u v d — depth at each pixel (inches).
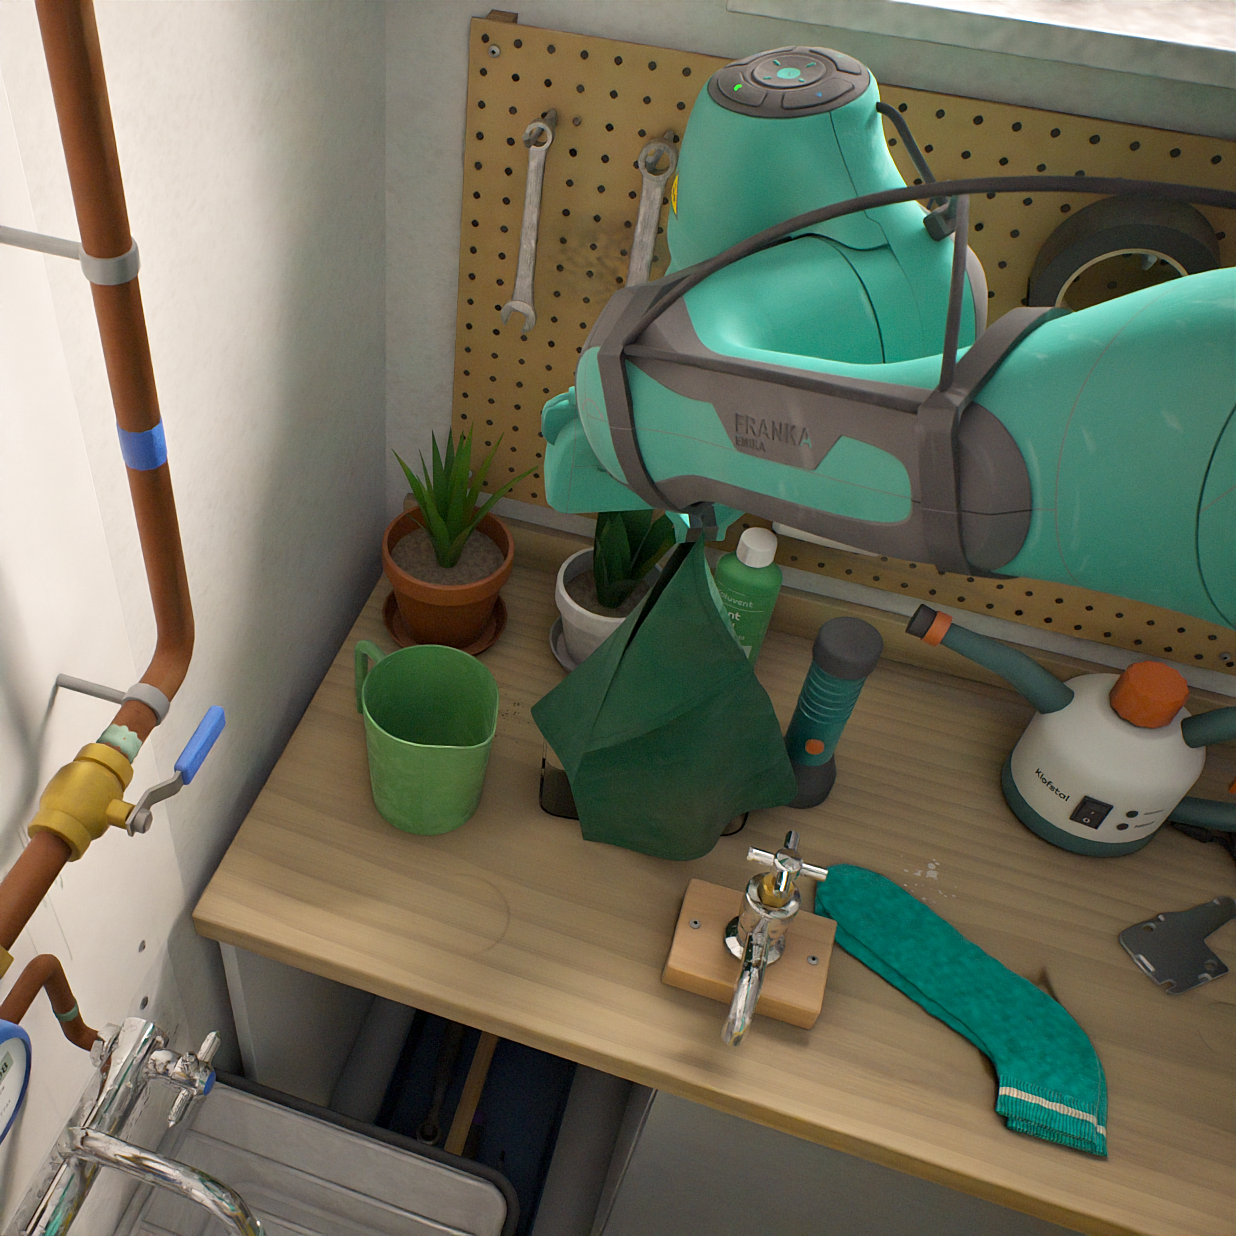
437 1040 72.95
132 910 38.72
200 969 48.67
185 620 29.68
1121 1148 38.03
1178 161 34.19
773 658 50.31
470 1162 47.78
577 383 23.37
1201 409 14.26
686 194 24.17
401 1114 70.19
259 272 36.19
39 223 25.80
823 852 44.58
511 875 43.89
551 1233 66.39
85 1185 32.11
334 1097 70.94
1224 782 46.64
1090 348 15.51
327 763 46.87
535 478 49.54
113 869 36.52
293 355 40.26
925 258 21.87
